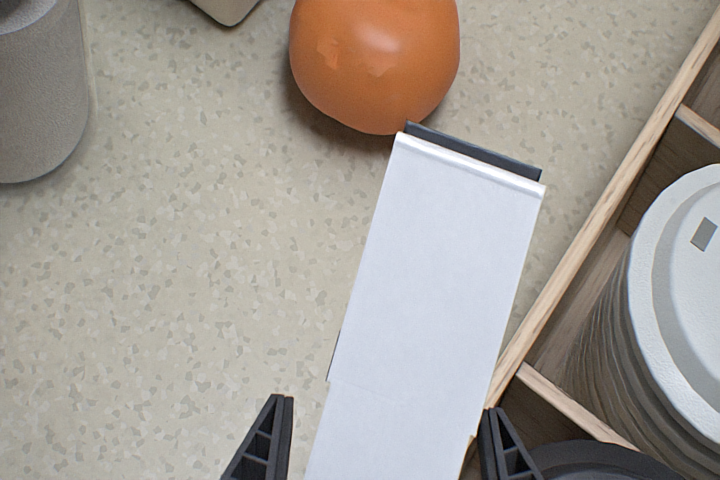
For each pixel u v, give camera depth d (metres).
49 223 0.507
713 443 0.394
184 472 0.472
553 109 0.560
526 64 0.568
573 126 0.557
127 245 0.508
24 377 0.480
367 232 0.523
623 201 0.478
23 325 0.488
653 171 0.494
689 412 0.396
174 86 0.540
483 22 0.574
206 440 0.479
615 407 0.429
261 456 0.273
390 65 0.503
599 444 0.388
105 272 0.502
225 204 0.520
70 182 0.516
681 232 0.412
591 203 0.542
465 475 0.477
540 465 0.381
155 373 0.487
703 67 0.497
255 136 0.535
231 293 0.505
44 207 0.510
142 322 0.495
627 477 0.375
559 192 0.542
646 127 0.457
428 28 0.511
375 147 0.540
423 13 0.513
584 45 0.576
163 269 0.505
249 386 0.490
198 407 0.484
